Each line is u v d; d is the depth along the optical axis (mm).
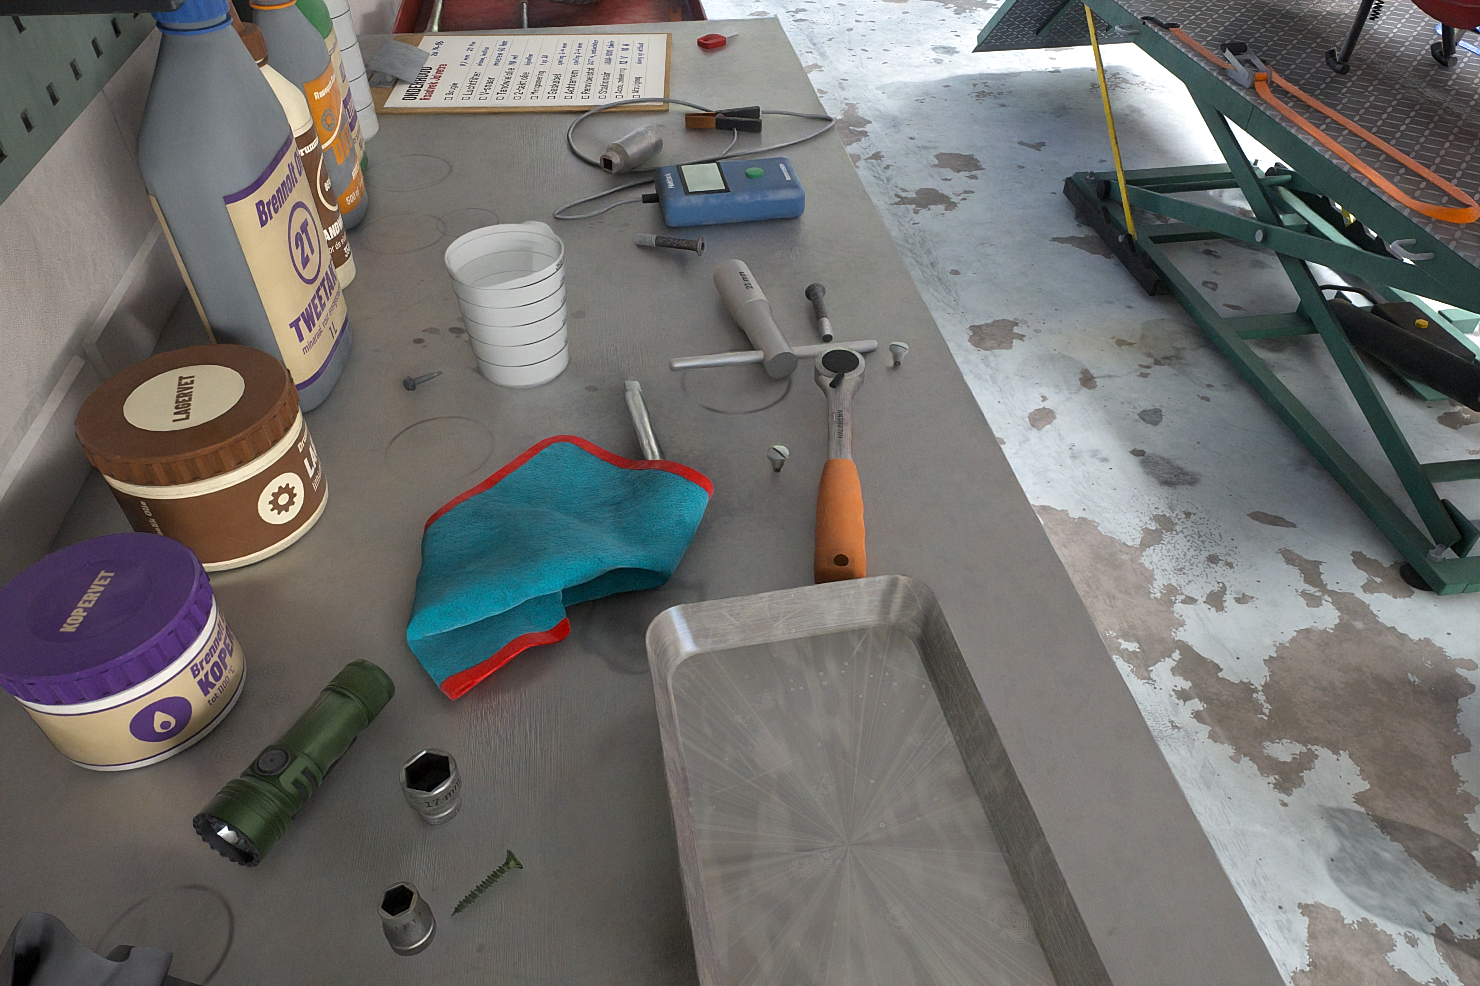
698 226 840
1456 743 1522
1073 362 2259
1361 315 2163
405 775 423
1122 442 2049
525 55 1128
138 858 426
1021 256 2614
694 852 408
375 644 510
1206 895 413
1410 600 1732
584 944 398
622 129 988
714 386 673
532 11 1601
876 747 448
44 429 570
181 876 420
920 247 2651
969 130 3209
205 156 538
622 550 527
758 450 623
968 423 643
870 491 595
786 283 772
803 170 919
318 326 643
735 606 482
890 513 581
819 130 976
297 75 747
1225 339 2235
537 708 481
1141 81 3506
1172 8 2350
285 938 401
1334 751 1511
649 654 455
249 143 559
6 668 413
